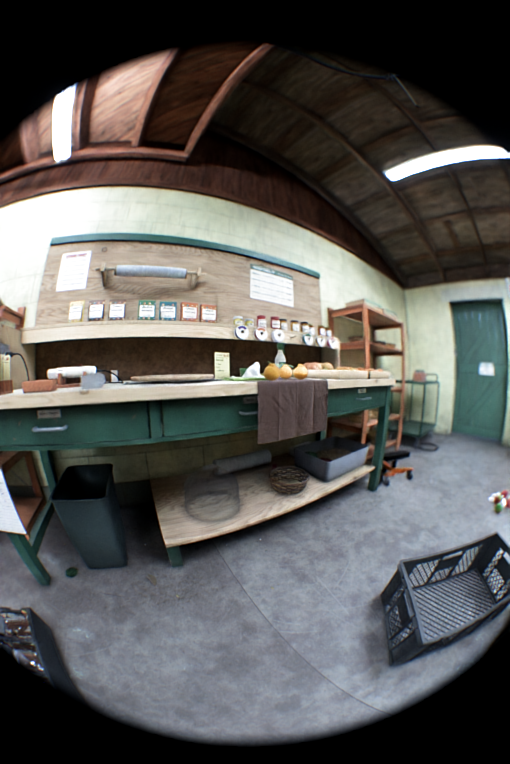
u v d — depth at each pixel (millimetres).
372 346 1857
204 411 761
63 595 414
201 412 756
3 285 689
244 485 1304
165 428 700
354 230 2315
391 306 2691
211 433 782
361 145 998
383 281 2571
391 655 210
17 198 474
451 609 267
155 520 1177
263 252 1610
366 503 1302
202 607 589
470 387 2222
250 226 1528
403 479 1530
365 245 2441
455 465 1516
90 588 530
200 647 384
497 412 1769
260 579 765
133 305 1196
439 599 359
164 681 191
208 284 1413
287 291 1732
